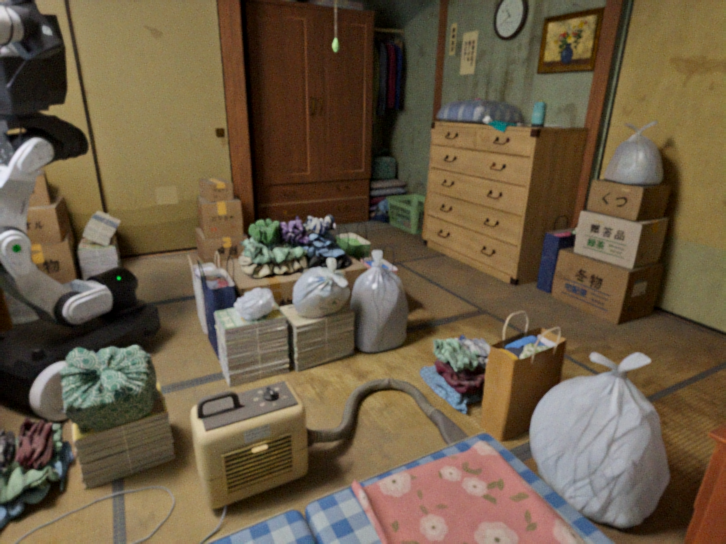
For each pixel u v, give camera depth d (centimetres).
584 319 244.8
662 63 235.6
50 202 263.3
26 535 117.9
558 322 240.9
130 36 287.3
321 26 363.0
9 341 173.9
